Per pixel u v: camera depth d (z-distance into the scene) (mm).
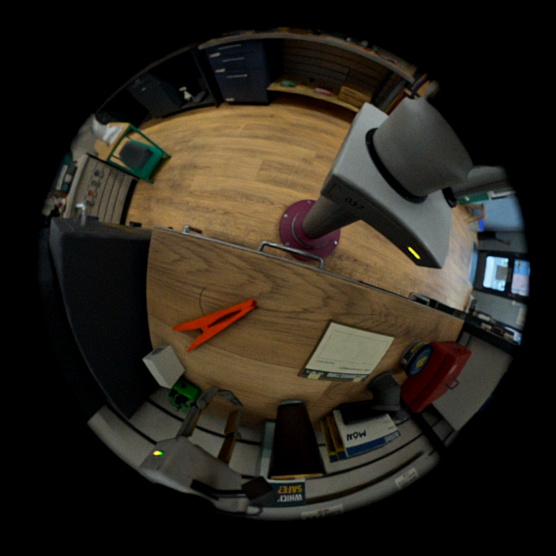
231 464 103
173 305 170
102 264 88
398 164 109
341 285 167
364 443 103
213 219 986
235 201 969
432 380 134
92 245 67
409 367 157
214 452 121
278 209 984
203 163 903
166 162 871
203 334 159
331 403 204
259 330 175
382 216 171
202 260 161
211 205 969
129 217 941
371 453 126
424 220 150
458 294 1133
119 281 124
